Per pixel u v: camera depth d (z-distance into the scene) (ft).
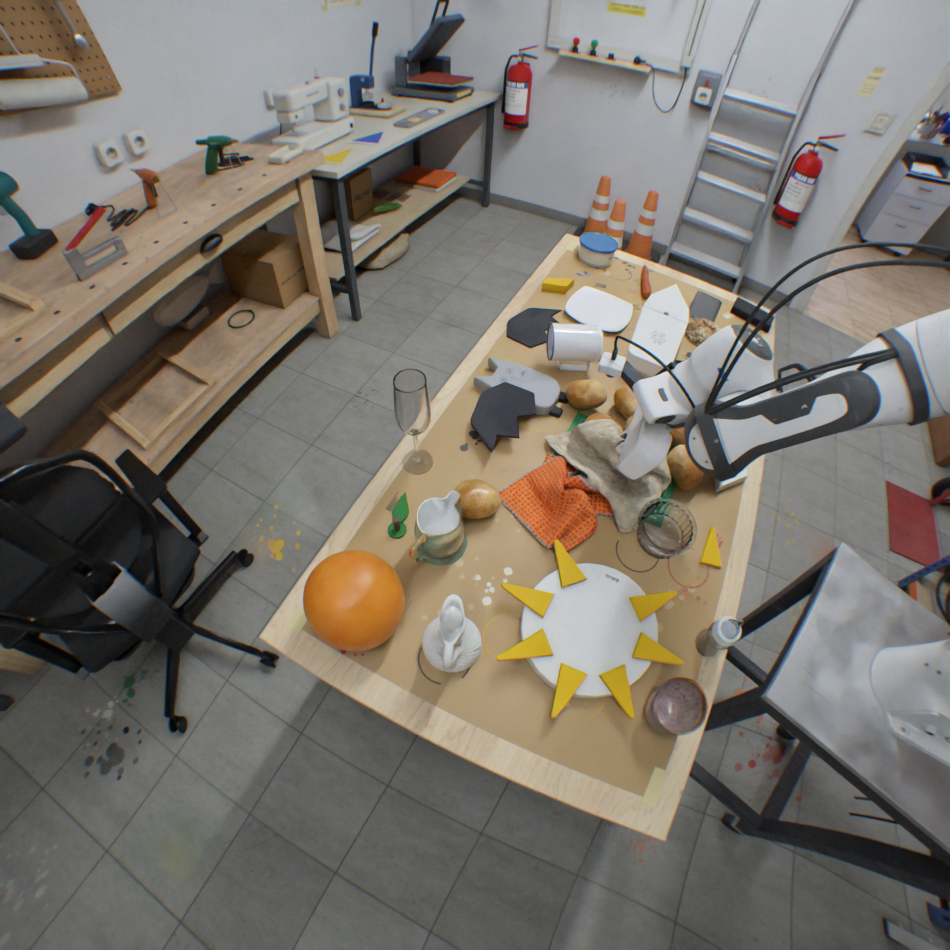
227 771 3.958
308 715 4.381
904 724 2.028
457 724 2.190
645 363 3.400
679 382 2.067
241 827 3.664
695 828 3.772
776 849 3.631
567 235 4.800
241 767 3.998
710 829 3.758
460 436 3.203
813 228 7.428
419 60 7.409
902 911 3.401
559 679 2.218
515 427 3.110
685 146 7.583
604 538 2.807
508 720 2.208
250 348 6.205
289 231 7.994
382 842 3.704
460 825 3.836
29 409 3.459
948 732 1.894
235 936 3.187
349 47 6.882
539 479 2.934
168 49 4.585
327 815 3.815
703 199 8.181
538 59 7.510
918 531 5.733
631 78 7.091
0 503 1.810
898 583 5.258
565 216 9.896
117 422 5.265
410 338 7.558
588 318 3.931
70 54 3.870
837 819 3.763
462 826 3.831
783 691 2.192
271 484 5.934
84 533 2.683
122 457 3.713
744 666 4.106
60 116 4.020
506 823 3.856
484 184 9.846
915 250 11.465
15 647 2.737
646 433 2.377
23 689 4.179
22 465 2.023
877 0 5.163
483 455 3.121
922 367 1.273
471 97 7.957
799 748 3.637
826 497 6.083
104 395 5.683
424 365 7.214
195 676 4.487
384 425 6.534
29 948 3.122
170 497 3.642
